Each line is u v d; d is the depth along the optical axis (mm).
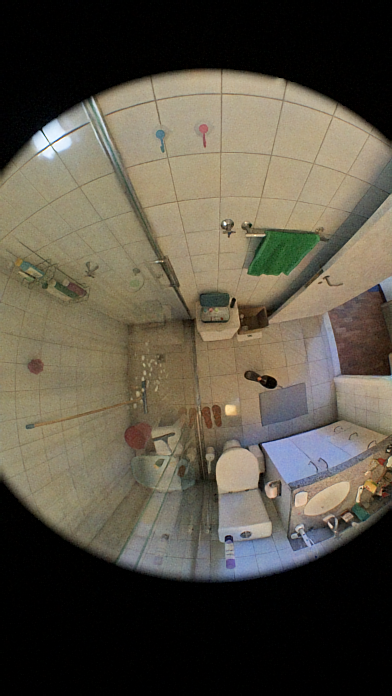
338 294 996
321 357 1557
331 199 375
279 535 451
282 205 438
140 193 361
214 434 1392
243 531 495
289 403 1436
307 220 493
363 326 1627
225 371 1576
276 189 376
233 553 345
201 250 681
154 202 405
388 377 787
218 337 1480
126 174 281
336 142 180
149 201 397
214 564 304
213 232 575
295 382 1502
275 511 680
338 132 151
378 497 359
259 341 1648
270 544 398
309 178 316
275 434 1354
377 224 296
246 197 416
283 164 287
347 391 1241
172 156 267
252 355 1609
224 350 1637
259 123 183
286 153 252
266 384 1399
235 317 1170
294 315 1478
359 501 400
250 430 1386
